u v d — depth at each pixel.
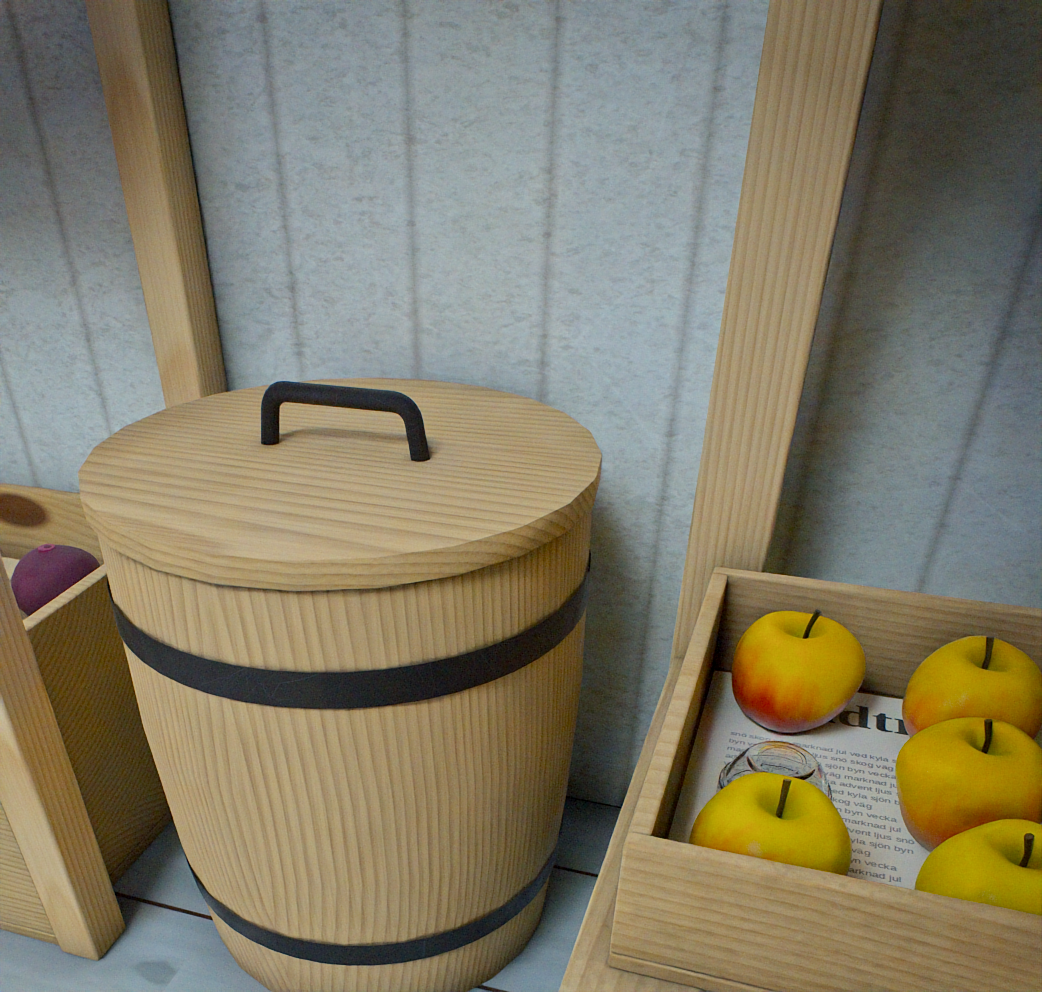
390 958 0.659
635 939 0.427
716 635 0.595
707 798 0.523
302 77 0.612
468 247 0.641
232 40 0.612
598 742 0.854
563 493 0.522
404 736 0.537
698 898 0.400
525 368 0.677
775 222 0.489
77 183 0.699
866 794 0.524
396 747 0.540
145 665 0.561
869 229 0.565
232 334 0.732
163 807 0.864
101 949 0.750
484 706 0.548
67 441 0.840
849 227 0.568
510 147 0.598
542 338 0.661
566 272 0.631
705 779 0.536
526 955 0.751
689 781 0.535
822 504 0.669
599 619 0.779
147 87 0.607
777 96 0.458
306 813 0.568
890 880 0.472
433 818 0.581
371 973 0.673
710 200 0.582
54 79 0.661
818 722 0.549
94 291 0.746
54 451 0.851
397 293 0.674
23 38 0.651
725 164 0.568
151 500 0.522
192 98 0.640
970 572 0.665
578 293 0.637
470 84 0.585
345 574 0.468
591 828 0.867
